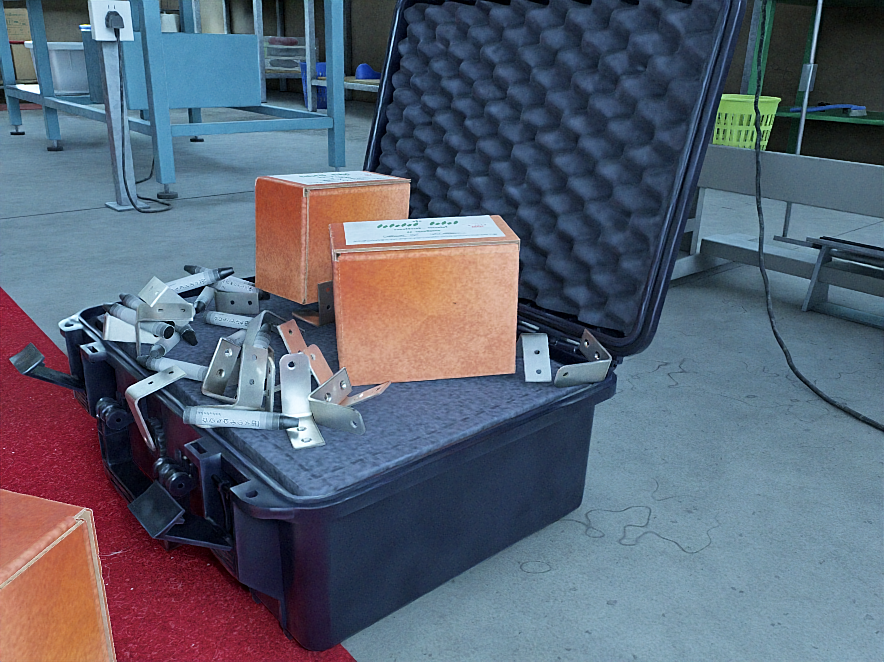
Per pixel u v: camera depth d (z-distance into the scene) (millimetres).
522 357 709
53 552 415
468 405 612
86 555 442
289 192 757
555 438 645
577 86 736
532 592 611
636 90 692
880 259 1216
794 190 1142
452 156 887
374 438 558
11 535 415
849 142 2965
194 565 628
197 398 610
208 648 544
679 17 660
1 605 383
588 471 787
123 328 701
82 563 439
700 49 646
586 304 732
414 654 546
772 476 787
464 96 862
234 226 1751
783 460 819
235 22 6498
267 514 470
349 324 614
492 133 841
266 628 563
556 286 773
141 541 656
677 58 667
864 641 570
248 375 552
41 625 412
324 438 555
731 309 1290
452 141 861
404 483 511
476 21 855
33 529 421
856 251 1123
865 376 1038
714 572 640
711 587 622
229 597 593
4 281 1323
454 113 870
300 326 769
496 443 566
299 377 568
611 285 709
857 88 2903
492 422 590
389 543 543
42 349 1043
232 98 2521
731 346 1129
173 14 7180
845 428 893
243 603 588
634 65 710
